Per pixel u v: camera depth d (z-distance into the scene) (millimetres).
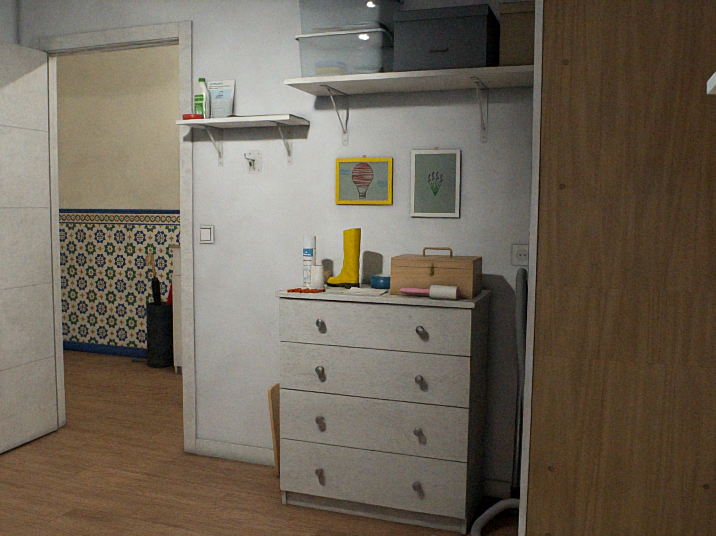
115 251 5579
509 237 2833
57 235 3745
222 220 3282
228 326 3318
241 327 3295
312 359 2739
